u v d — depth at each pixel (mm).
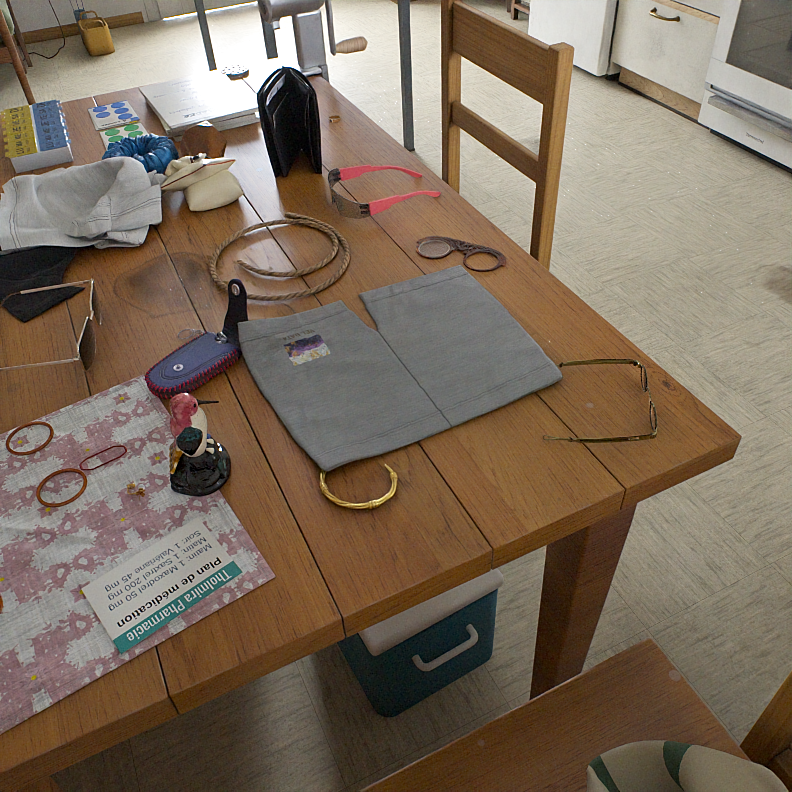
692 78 2740
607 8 2969
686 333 1949
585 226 2362
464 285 857
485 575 1145
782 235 2272
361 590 573
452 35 1390
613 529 789
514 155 1331
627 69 3120
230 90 1280
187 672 530
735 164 2620
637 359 755
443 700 1263
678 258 2206
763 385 1792
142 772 1199
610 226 2355
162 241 970
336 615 558
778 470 1598
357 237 953
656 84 3000
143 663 536
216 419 719
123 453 688
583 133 2860
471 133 1445
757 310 2007
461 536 605
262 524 623
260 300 861
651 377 735
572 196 2506
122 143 1130
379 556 595
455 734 1221
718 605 1370
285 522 624
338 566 590
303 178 1079
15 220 970
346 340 792
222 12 4231
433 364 757
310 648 563
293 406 719
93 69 3634
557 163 1240
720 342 1916
